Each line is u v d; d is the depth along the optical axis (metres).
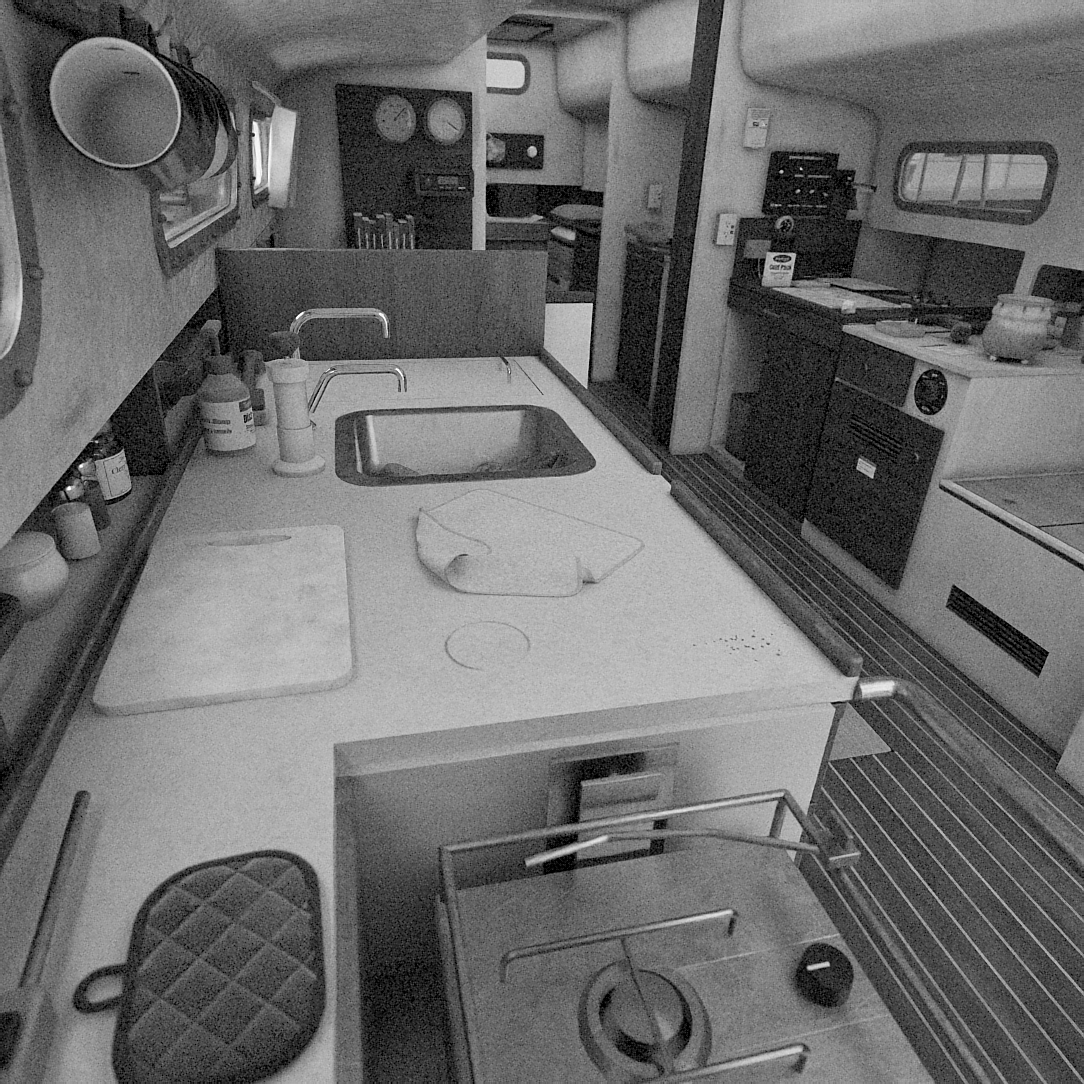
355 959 0.426
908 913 1.460
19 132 0.502
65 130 0.528
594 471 1.028
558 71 5.196
